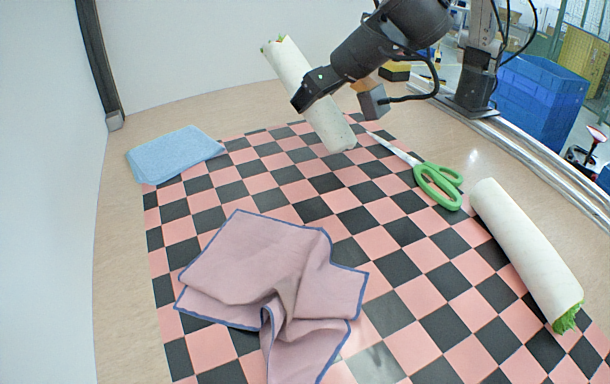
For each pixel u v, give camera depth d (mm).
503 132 622
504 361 270
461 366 269
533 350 276
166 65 622
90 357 250
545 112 1391
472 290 330
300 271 343
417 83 803
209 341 283
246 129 572
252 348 281
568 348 273
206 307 307
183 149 514
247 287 323
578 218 427
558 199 459
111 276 330
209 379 257
